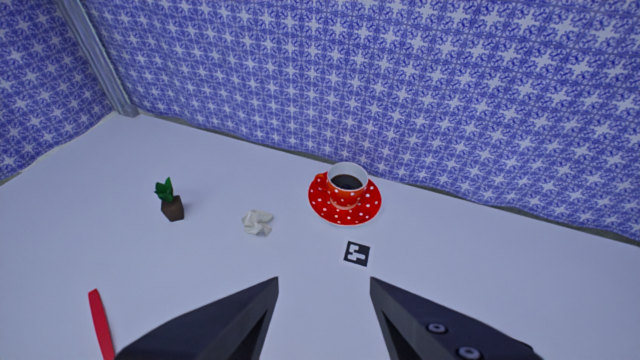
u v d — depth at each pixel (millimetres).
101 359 376
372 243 518
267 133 690
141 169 638
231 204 574
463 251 513
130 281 453
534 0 364
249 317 96
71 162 647
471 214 575
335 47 496
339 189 510
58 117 663
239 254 494
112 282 451
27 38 572
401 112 521
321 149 673
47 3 599
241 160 671
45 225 523
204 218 546
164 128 753
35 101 615
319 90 567
